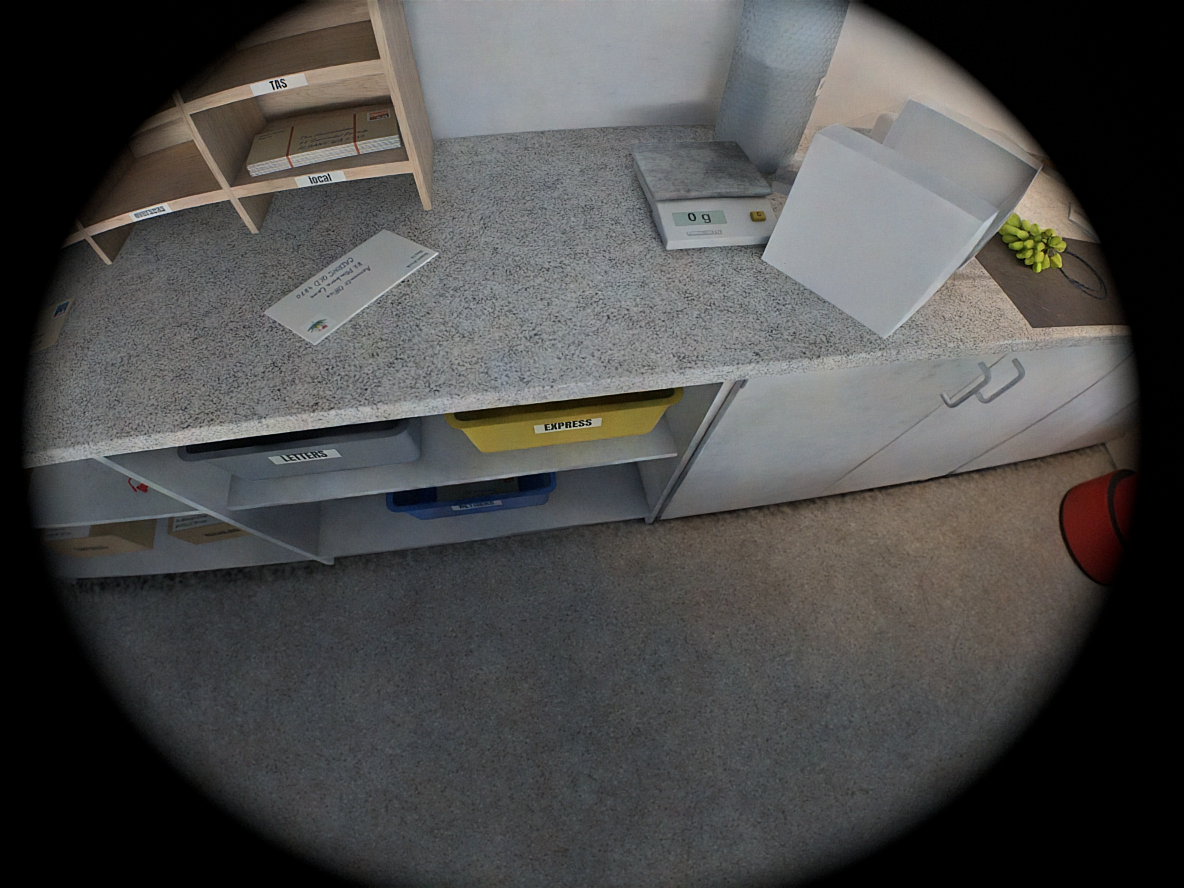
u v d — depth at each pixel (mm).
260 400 528
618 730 1106
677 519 1386
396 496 1152
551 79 757
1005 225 698
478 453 939
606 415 839
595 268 644
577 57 727
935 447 1068
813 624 1238
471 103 775
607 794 1031
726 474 998
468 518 1276
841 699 1138
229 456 742
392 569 1298
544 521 1275
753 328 593
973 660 1175
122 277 642
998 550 1338
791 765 1060
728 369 563
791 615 1250
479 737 1092
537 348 571
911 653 1193
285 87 499
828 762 1061
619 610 1255
